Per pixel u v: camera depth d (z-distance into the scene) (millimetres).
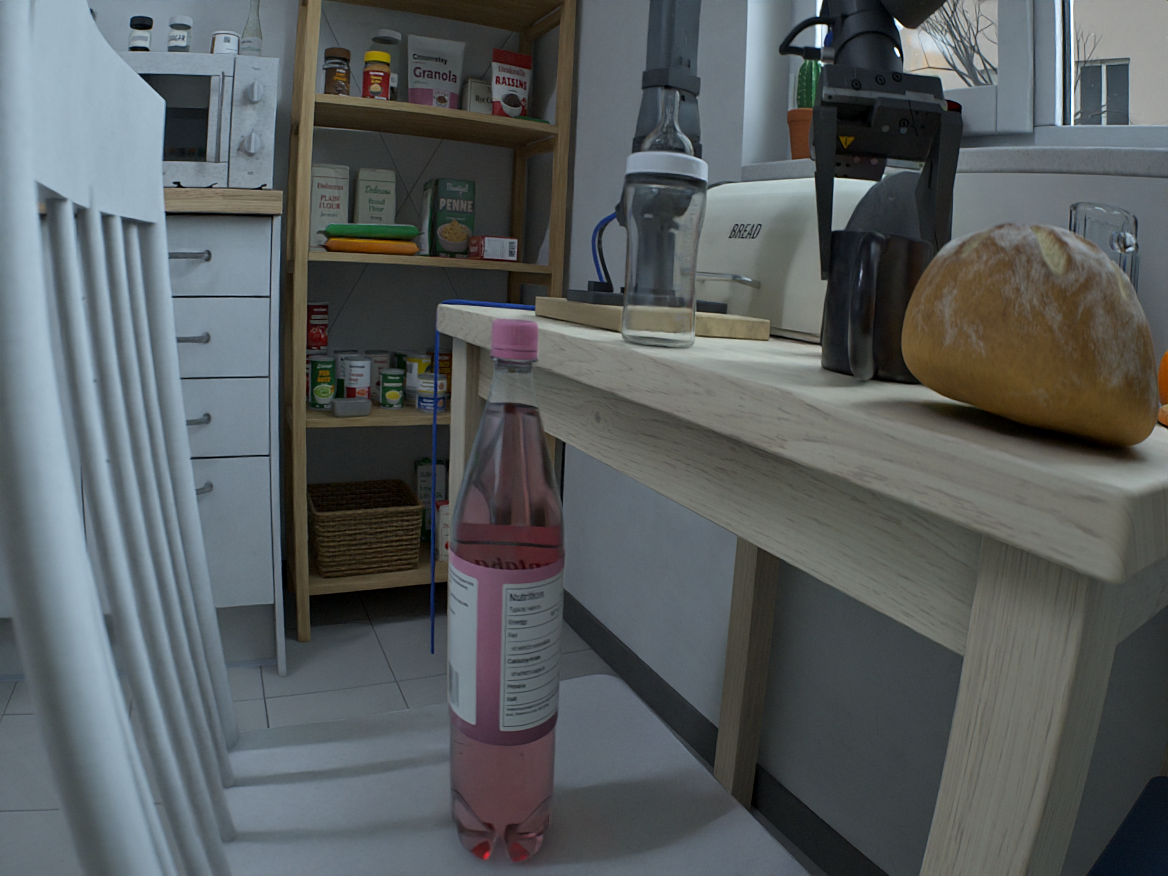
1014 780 283
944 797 319
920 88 493
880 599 384
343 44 2000
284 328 2002
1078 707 270
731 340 754
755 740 1325
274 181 1969
